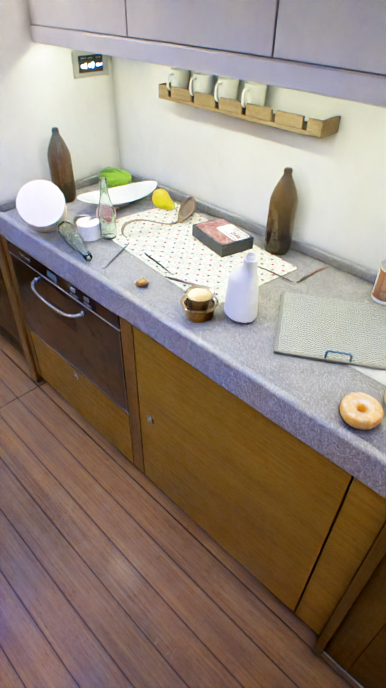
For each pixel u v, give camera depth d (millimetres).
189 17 1072
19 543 1674
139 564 1626
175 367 1284
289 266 1463
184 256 1499
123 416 1720
